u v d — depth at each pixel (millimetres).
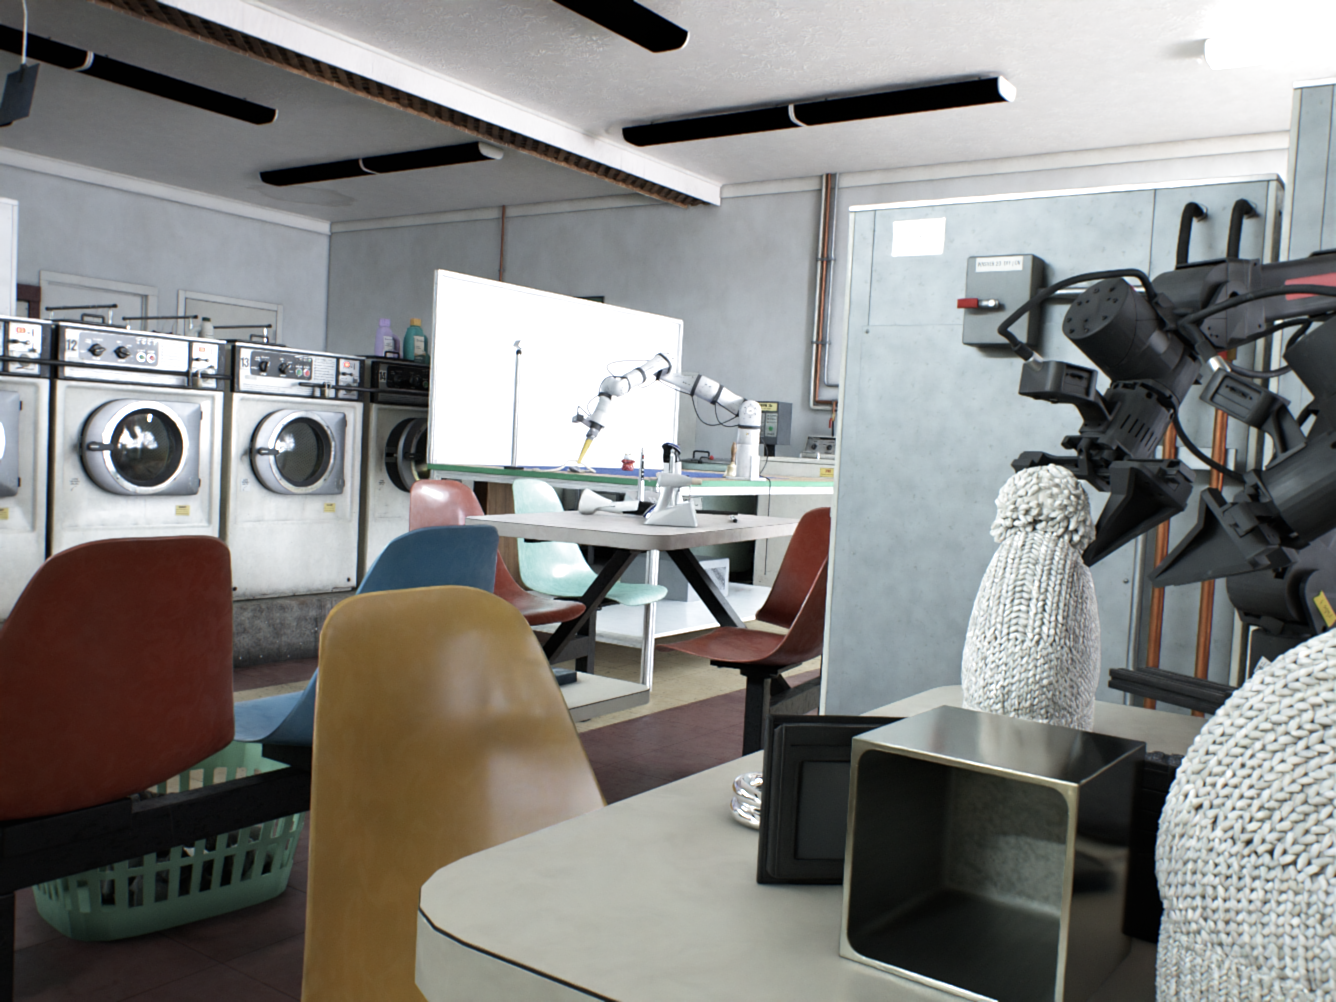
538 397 5699
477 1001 525
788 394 8833
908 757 560
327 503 5142
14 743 1442
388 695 1059
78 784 1518
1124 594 2205
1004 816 579
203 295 10660
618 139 7928
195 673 1616
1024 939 541
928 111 6508
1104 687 2228
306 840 2765
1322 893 415
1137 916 572
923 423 2426
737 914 576
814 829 615
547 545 4200
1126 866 536
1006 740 537
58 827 1598
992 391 2343
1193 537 819
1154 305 952
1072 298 2254
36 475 4097
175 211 10392
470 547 1965
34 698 1442
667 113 7242
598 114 7345
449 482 3747
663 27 5499
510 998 513
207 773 2627
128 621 1497
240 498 4784
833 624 2553
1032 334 2255
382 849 1024
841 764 615
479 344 5338
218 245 10762
